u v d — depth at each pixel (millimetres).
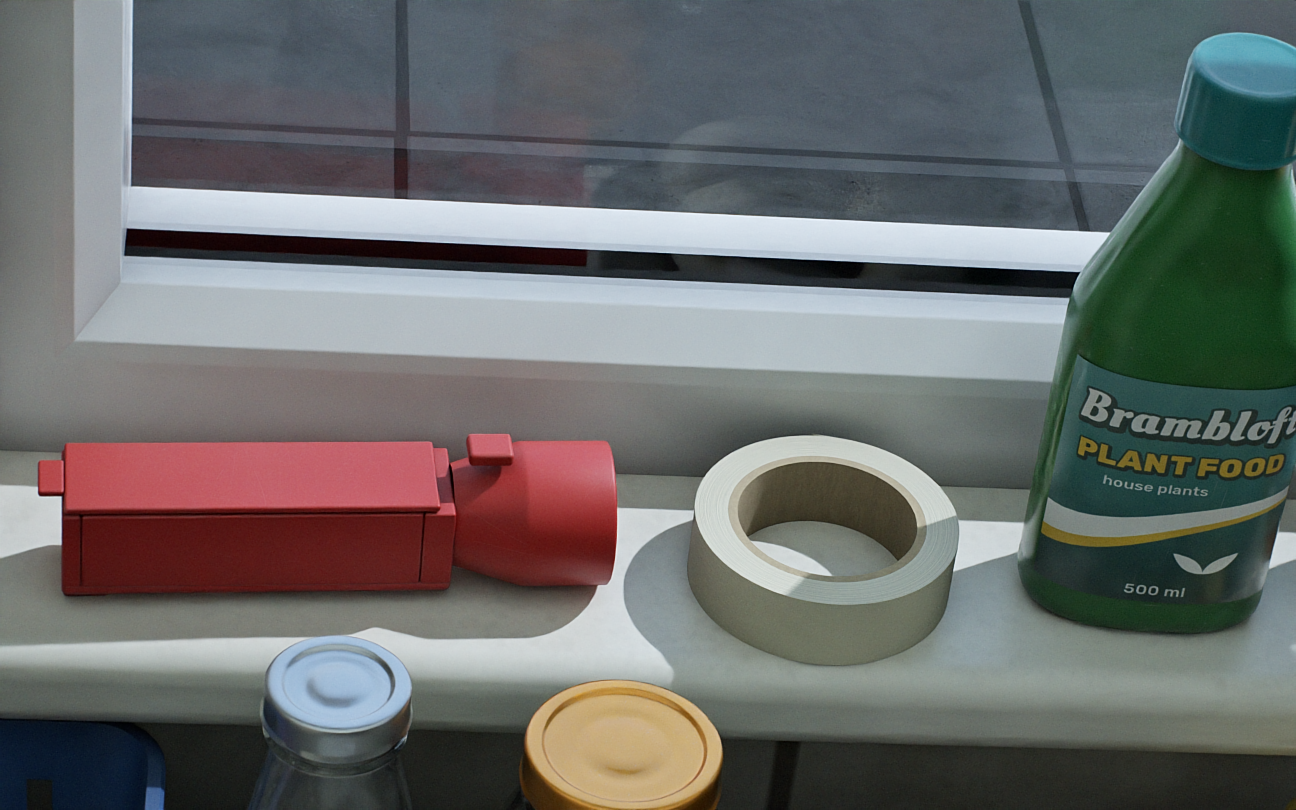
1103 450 1129
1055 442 1141
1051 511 1152
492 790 1253
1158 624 1169
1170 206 1087
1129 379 1111
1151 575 1156
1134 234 1098
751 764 1255
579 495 1133
